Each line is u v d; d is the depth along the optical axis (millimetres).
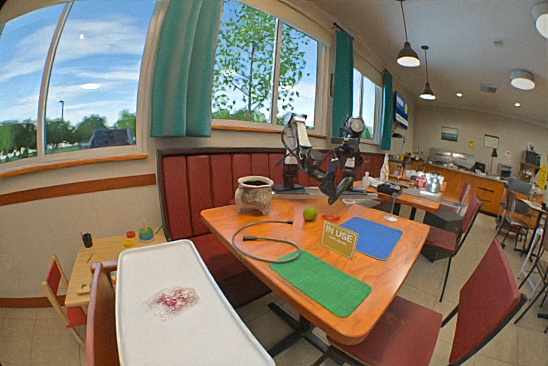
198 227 1168
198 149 1103
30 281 438
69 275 693
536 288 508
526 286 722
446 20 1075
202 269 461
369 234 667
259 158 1424
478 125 3241
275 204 961
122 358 162
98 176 809
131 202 974
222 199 1264
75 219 730
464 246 1810
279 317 1078
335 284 411
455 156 3608
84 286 469
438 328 465
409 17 1321
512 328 452
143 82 918
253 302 1194
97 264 359
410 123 4389
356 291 384
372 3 1301
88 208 787
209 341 263
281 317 1044
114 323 304
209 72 971
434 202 1139
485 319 214
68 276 686
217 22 908
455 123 3762
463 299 406
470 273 1278
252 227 694
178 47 843
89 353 136
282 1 1229
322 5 1517
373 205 1966
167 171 1010
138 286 352
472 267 1361
